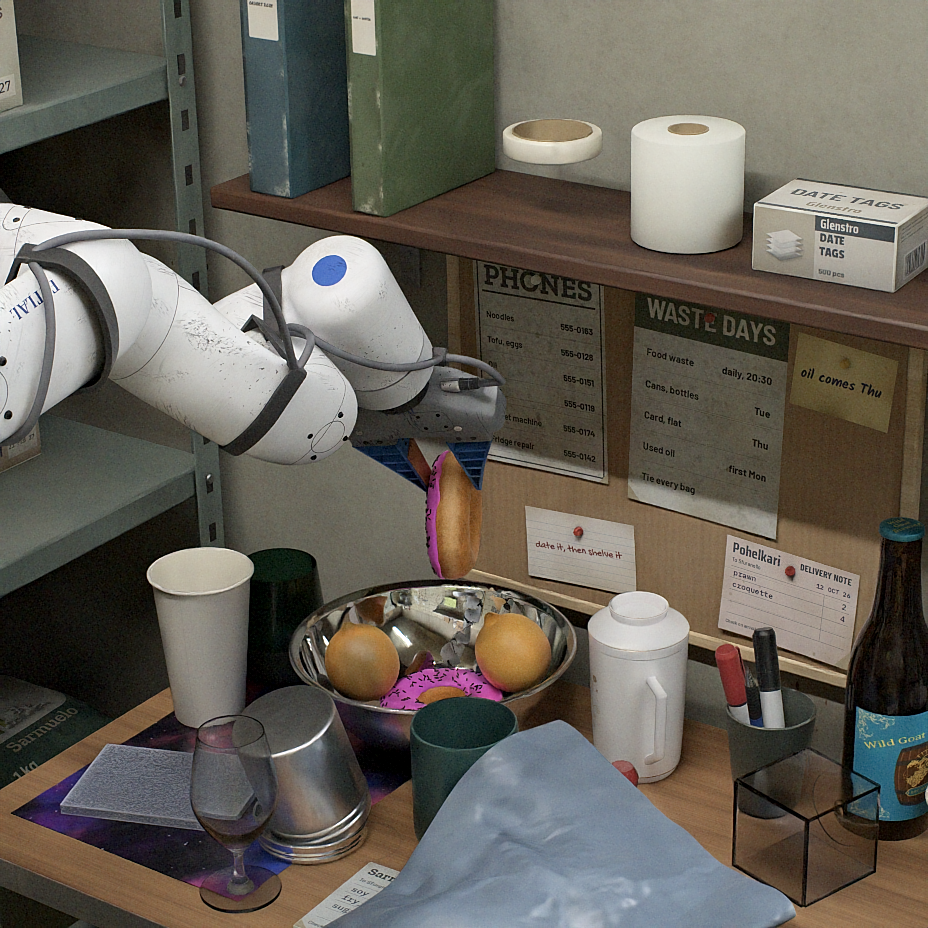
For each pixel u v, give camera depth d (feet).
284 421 5.306
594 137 5.989
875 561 6.229
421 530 7.165
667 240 5.809
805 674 6.468
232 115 7.040
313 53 6.241
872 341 6.013
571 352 6.562
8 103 6.420
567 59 6.300
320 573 7.471
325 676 6.684
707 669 6.718
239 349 5.190
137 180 7.353
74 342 4.624
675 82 6.135
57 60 6.933
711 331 6.276
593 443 6.621
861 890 5.912
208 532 7.442
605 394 6.543
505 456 6.815
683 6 6.047
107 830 6.228
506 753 5.932
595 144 5.995
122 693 8.218
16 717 7.492
